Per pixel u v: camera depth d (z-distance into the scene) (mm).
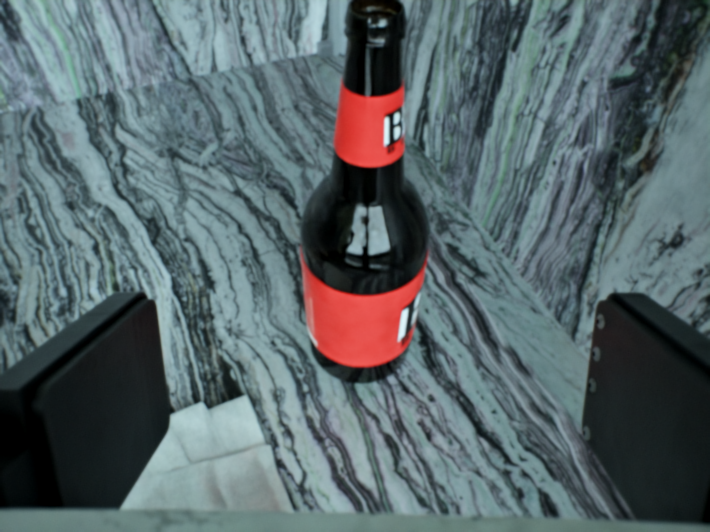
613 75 337
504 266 508
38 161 608
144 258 513
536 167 435
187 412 400
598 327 99
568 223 417
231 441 393
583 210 397
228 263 509
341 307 346
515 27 411
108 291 487
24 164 604
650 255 350
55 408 71
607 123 353
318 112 674
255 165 605
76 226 541
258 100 691
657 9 297
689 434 71
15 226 540
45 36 628
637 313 89
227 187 580
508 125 454
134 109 676
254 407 413
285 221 546
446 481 377
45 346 79
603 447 97
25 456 68
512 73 430
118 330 89
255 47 732
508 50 427
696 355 73
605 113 352
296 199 568
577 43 358
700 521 69
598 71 348
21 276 498
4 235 532
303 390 423
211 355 443
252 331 459
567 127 388
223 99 692
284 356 443
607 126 353
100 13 632
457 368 436
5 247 522
